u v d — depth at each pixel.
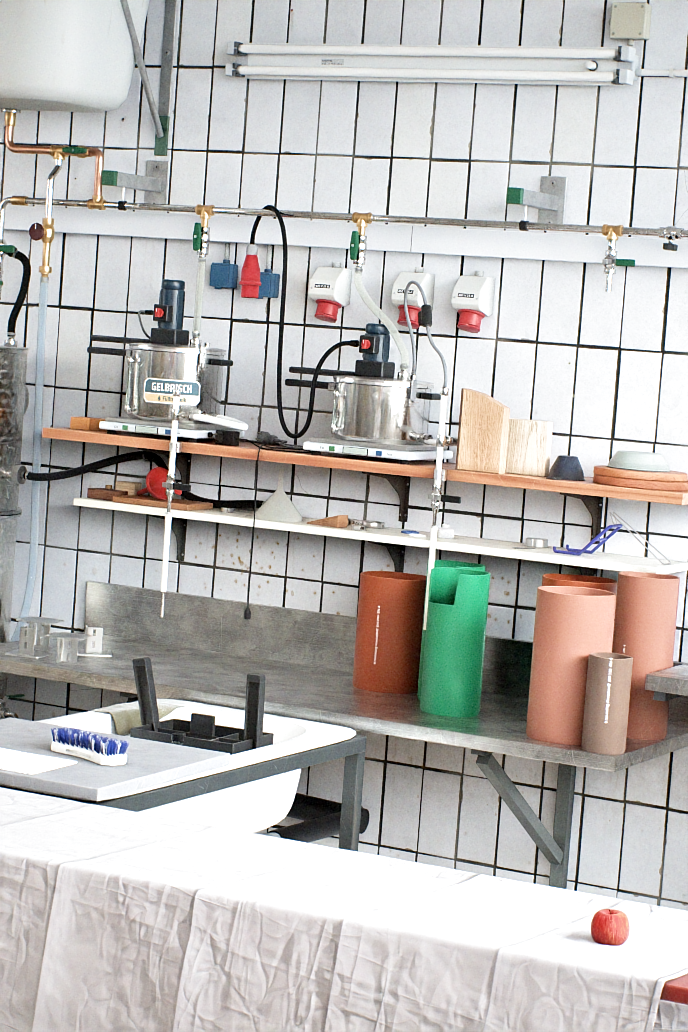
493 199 6.763
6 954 4.509
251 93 7.119
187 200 7.237
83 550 7.465
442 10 6.818
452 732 6.107
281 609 7.117
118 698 7.421
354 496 7.006
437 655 6.331
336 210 7.000
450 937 4.118
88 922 4.423
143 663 6.109
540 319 6.709
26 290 7.296
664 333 6.540
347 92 6.968
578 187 6.641
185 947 4.330
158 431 6.950
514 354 6.750
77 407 7.453
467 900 4.416
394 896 4.405
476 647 6.336
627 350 6.593
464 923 4.242
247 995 4.280
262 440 7.057
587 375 6.649
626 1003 3.965
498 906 4.387
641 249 6.496
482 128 6.771
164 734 5.986
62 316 7.467
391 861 4.679
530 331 6.724
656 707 6.189
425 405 6.696
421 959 4.126
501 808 6.821
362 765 6.195
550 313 6.694
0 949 4.515
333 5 6.980
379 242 6.870
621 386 6.603
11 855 4.497
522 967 4.043
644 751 6.075
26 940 4.485
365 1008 4.178
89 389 7.432
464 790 6.874
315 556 7.075
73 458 7.467
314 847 4.753
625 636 6.187
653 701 6.183
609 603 6.034
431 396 6.649
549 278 6.692
